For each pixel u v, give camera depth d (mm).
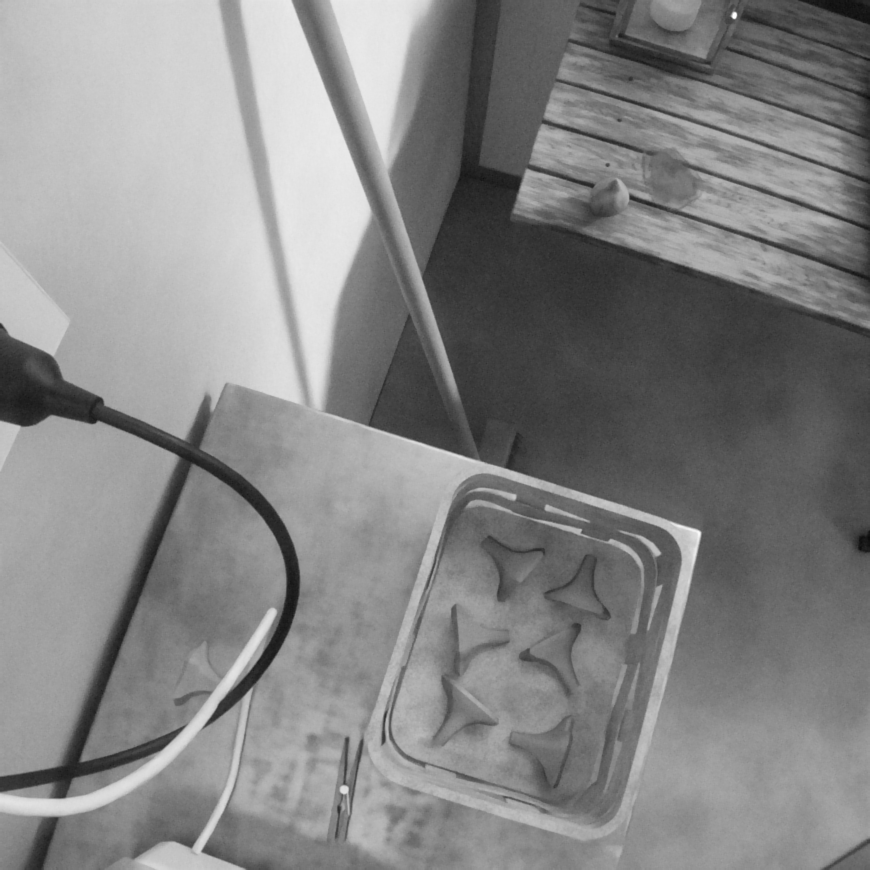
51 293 361
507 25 1262
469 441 1138
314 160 693
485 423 1526
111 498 497
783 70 919
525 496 536
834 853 1295
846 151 885
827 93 911
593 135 881
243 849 502
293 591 329
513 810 447
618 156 870
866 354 1594
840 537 1473
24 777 275
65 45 307
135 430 268
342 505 576
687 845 1300
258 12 477
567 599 538
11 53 277
